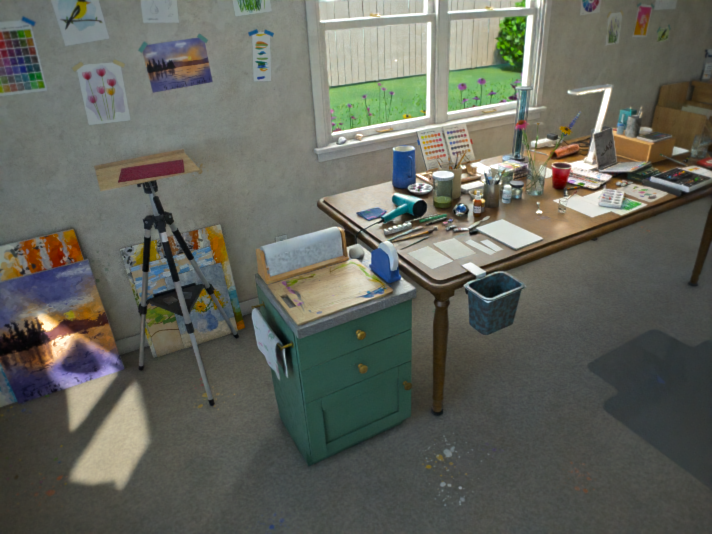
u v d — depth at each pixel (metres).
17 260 2.236
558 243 1.998
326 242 1.901
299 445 2.053
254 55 2.418
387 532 1.756
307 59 2.554
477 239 2.038
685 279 3.115
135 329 2.689
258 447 2.115
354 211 2.339
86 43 2.058
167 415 2.294
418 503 1.853
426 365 2.529
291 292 1.766
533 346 2.619
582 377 2.397
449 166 2.326
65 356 2.430
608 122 3.915
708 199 4.207
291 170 2.764
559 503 1.819
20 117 2.047
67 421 2.276
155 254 2.559
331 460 2.043
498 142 3.427
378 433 2.152
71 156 2.205
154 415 2.297
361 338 1.730
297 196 2.847
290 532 1.770
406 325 1.860
